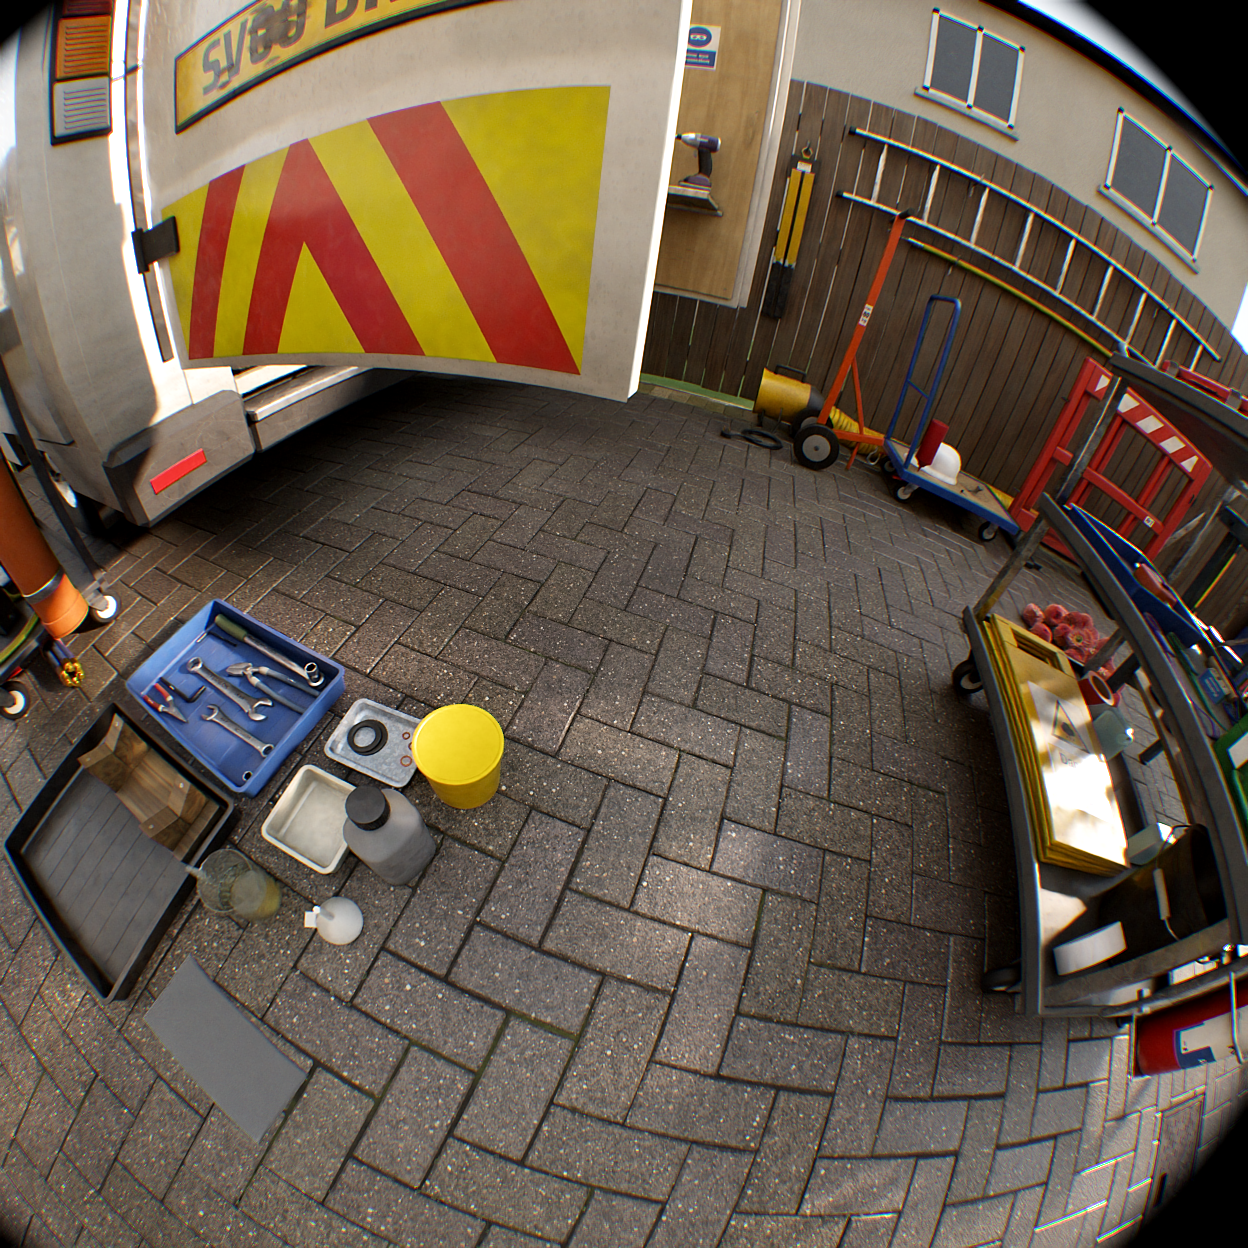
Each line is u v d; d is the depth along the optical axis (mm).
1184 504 915
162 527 1167
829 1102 392
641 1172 344
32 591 553
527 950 559
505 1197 311
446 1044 456
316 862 597
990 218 977
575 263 315
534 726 813
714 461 1650
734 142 957
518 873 636
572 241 301
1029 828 491
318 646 893
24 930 366
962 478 1676
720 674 929
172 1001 400
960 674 907
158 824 522
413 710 814
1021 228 919
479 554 1133
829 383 1934
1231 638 1158
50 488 580
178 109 204
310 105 228
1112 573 458
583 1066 450
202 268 397
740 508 1416
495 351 398
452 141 251
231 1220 194
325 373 952
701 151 968
